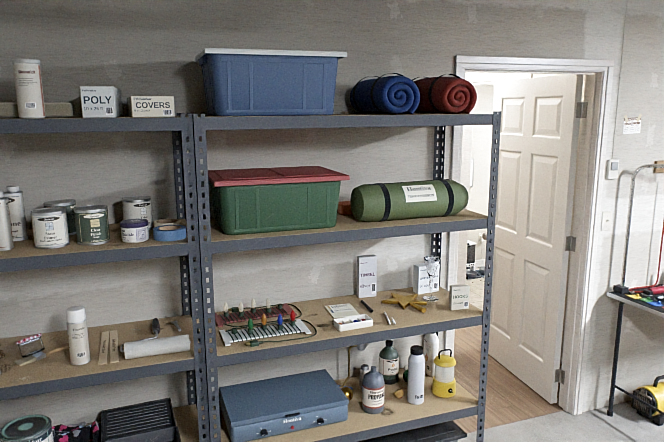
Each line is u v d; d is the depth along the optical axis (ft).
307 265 8.469
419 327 7.497
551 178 10.940
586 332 10.676
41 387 5.998
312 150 8.160
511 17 8.897
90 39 6.902
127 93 7.160
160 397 8.055
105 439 7.123
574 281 10.655
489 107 20.157
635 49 9.882
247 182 6.426
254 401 7.604
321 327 7.426
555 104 10.699
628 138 10.207
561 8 9.190
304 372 8.790
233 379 8.396
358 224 7.197
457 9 8.545
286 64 6.388
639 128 10.248
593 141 10.019
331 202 6.903
